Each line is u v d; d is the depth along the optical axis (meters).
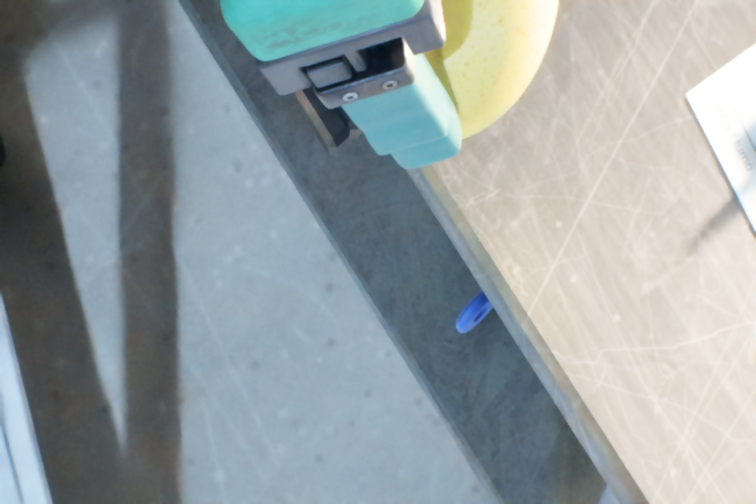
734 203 0.873
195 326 1.740
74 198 1.765
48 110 1.782
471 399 1.520
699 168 0.876
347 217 1.550
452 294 1.537
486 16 0.606
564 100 0.883
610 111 0.882
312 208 1.563
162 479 1.714
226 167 1.769
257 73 1.575
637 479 0.849
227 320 1.741
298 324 1.740
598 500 1.503
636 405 0.855
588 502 1.503
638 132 0.880
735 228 0.871
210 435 1.721
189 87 1.785
